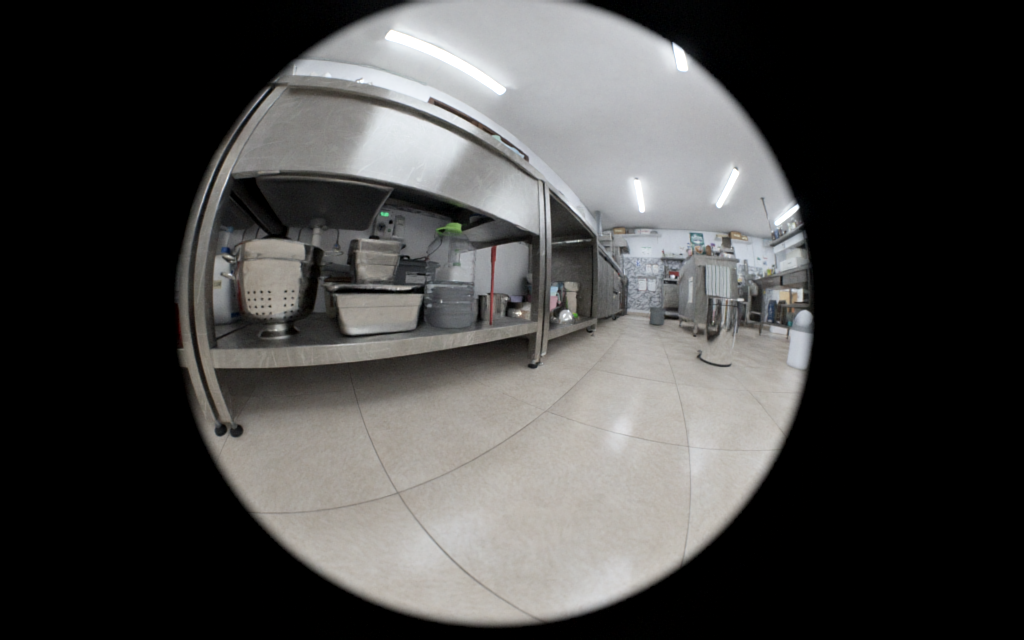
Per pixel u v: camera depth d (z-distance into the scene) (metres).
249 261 0.126
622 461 0.229
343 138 0.202
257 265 0.143
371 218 0.581
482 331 0.564
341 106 0.151
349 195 0.374
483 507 0.172
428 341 0.441
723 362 0.453
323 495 0.096
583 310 1.598
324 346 0.263
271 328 0.213
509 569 0.060
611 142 1.380
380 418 0.363
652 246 3.564
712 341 0.544
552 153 1.921
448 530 0.121
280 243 0.181
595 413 0.427
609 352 1.005
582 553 0.066
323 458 0.170
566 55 0.391
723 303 0.480
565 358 0.938
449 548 0.089
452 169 0.431
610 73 0.430
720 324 0.497
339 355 0.287
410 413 0.416
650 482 0.148
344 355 0.295
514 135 1.647
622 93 0.601
